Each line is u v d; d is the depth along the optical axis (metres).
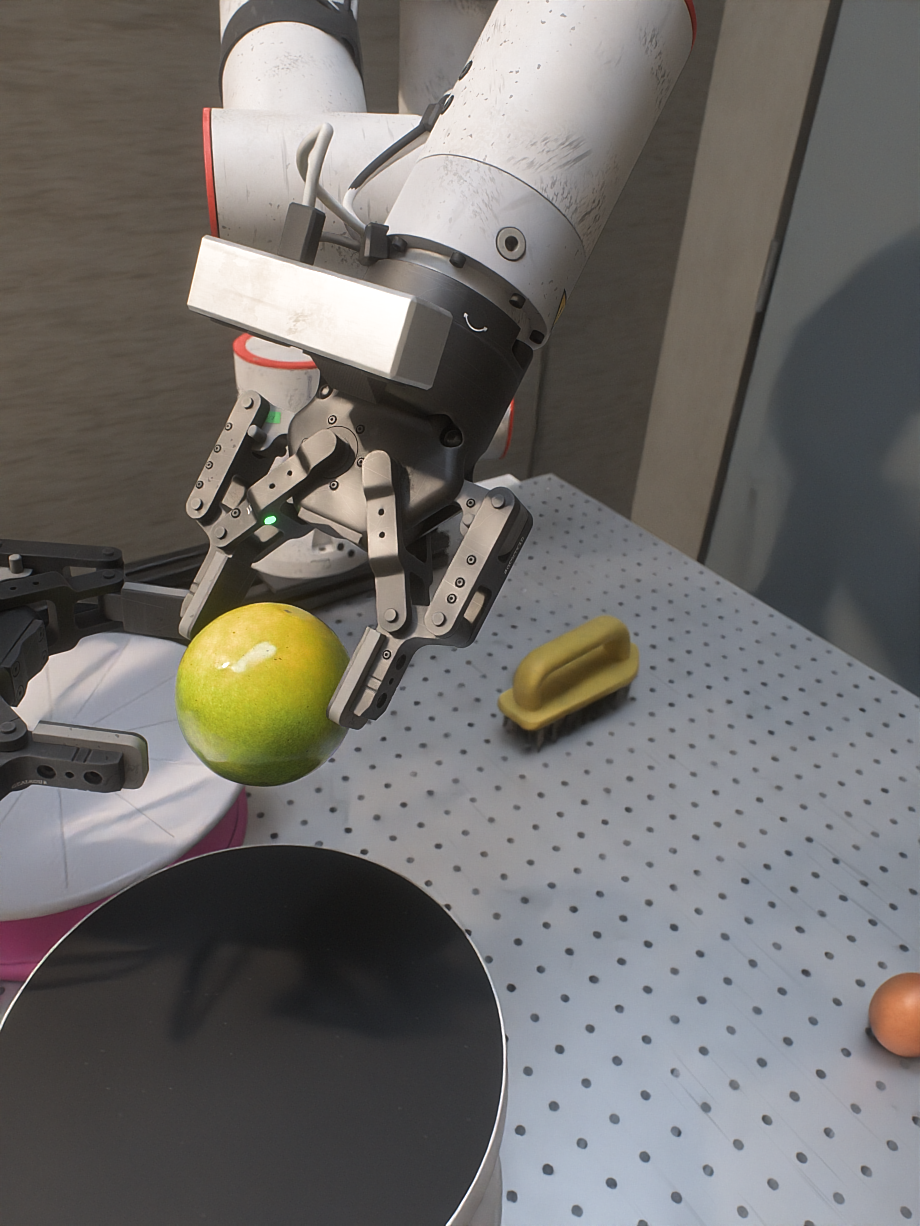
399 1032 0.416
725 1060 0.559
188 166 0.988
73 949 0.444
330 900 0.474
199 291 0.303
